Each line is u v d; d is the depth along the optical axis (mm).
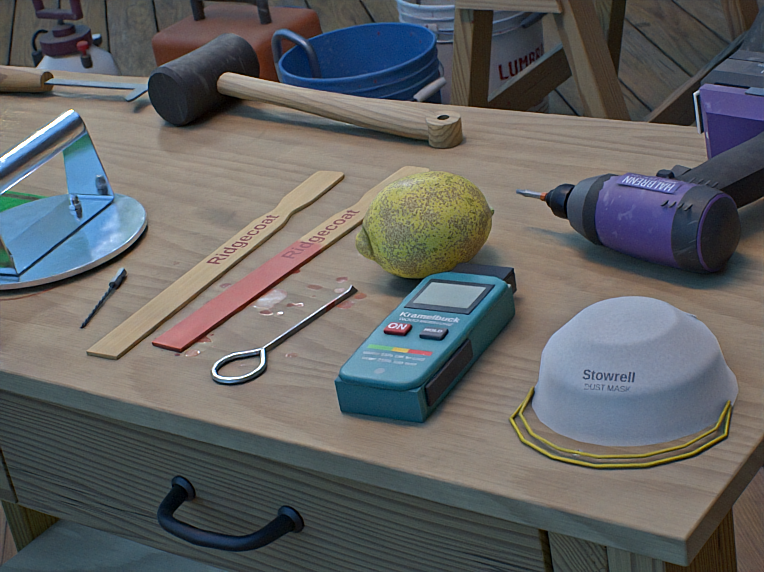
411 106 1366
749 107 1144
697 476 866
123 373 1078
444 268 1110
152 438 1101
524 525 927
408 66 2871
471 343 1007
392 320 1023
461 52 2702
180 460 1094
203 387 1043
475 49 2700
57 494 1207
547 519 870
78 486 1184
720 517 854
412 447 938
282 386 1027
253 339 1091
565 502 864
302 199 1283
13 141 1532
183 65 1470
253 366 1057
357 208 1249
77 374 1088
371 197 1263
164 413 1027
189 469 1093
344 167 1337
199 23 3282
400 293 1116
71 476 1183
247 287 1156
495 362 1010
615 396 899
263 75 3141
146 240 1270
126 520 1169
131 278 1211
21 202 1374
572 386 913
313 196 1284
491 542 951
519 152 1304
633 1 4114
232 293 1152
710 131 1171
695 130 1284
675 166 1131
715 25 3849
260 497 1061
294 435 971
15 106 1625
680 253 1046
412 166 1306
